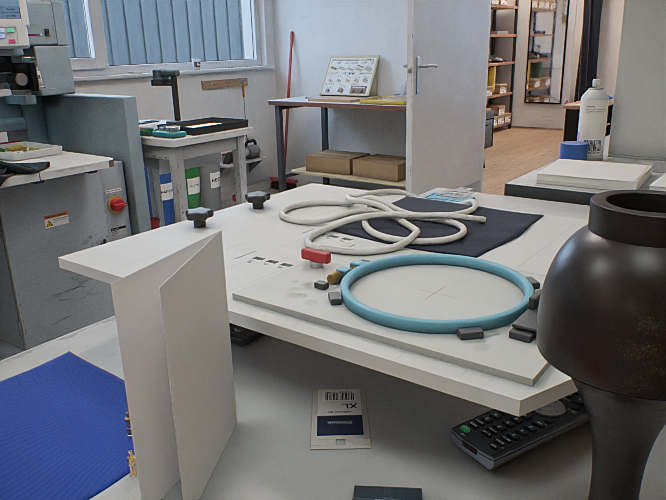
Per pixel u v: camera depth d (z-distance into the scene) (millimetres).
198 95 4755
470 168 4333
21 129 2639
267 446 529
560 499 459
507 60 8709
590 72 8891
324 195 975
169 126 2458
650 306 283
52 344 723
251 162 5043
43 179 1988
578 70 9105
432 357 465
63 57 2567
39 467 506
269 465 505
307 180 5467
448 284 589
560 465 496
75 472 499
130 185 2478
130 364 423
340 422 558
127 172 2467
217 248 500
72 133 2623
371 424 556
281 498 468
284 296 570
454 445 524
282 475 493
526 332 475
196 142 2475
